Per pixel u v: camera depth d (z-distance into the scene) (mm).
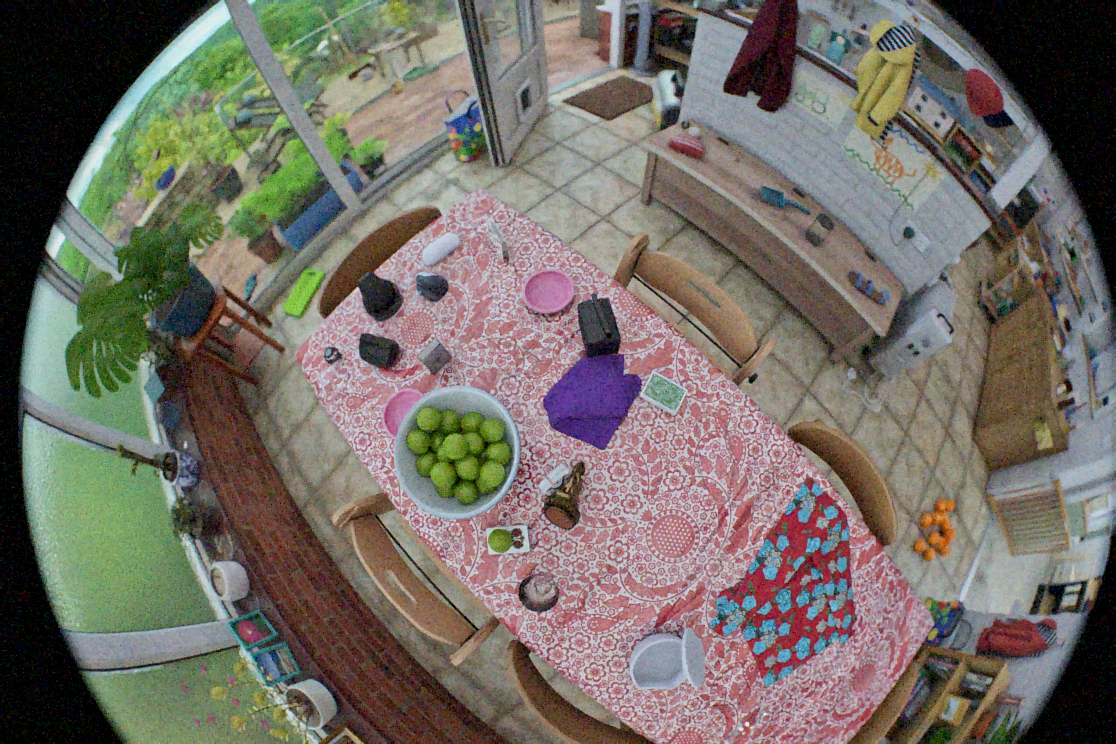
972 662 694
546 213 1908
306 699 739
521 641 768
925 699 879
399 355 922
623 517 823
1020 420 1084
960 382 1645
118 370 644
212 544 940
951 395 1627
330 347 888
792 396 1649
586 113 2148
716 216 1605
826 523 782
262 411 1698
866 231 1301
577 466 826
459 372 907
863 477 834
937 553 1413
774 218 1366
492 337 925
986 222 668
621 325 924
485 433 784
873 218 1211
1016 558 1299
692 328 1732
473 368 908
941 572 1382
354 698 902
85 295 389
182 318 1029
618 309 934
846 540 784
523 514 830
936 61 367
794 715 678
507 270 969
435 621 790
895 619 718
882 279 1303
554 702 767
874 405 1628
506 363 909
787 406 1638
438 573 1509
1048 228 980
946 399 1622
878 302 1262
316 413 1684
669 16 1851
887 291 1224
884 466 1552
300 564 1266
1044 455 930
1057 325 868
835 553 779
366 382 909
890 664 682
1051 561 1160
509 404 886
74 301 445
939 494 1494
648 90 2232
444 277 971
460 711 1297
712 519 816
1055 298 907
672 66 2379
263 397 1716
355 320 953
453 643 757
